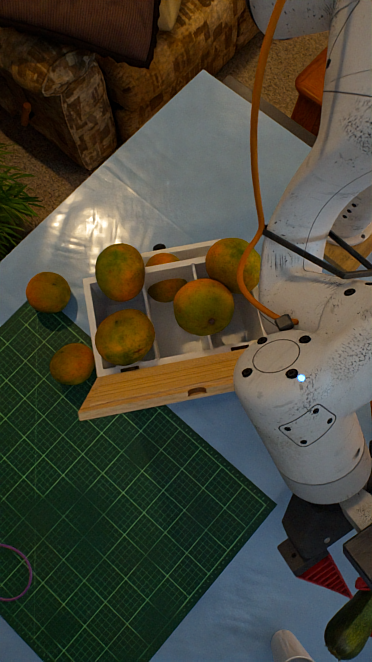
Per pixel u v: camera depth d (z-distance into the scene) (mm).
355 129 263
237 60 1994
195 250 752
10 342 788
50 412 759
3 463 741
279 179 858
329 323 299
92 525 717
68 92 1395
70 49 1277
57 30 1166
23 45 1241
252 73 1977
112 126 1719
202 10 1541
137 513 721
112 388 470
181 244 829
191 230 836
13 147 1904
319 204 336
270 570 702
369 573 286
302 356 277
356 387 276
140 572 701
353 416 301
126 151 875
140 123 1739
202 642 679
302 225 347
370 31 247
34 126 1801
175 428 751
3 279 817
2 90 1612
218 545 709
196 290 520
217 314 523
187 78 1779
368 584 298
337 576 421
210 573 699
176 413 759
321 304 314
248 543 711
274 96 1948
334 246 806
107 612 688
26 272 820
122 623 684
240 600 692
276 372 276
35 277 752
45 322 795
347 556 311
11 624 685
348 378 273
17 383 771
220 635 681
